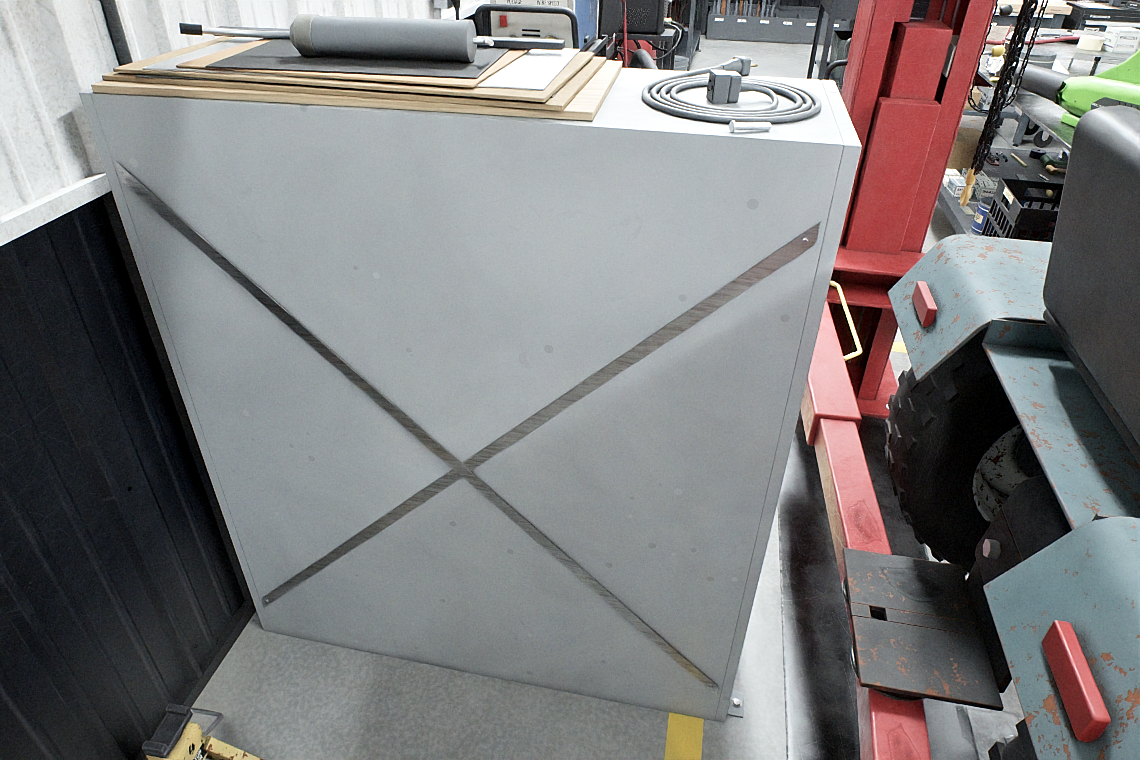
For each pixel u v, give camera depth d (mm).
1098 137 804
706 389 1129
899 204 2138
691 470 1222
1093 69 2565
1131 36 3267
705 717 1595
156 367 1402
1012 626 733
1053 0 4679
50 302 1150
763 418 1136
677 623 1442
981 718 1604
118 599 1372
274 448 1405
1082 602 678
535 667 1622
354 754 1525
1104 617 651
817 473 2259
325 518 1488
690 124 956
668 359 1113
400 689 1649
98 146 1113
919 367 1132
